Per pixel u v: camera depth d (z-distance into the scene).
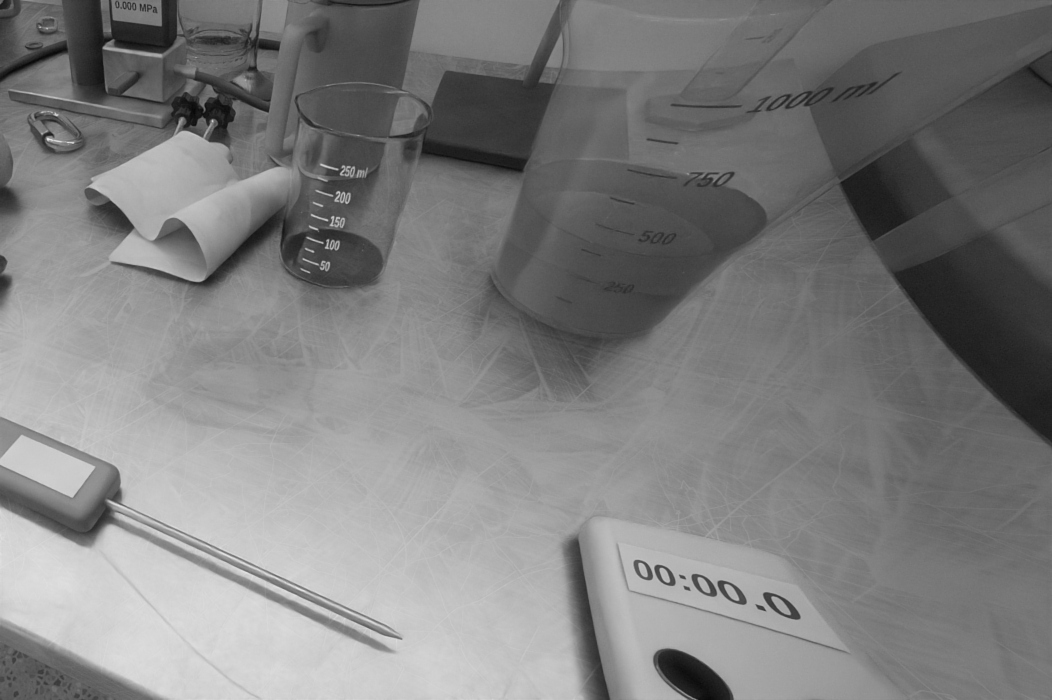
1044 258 0.366
